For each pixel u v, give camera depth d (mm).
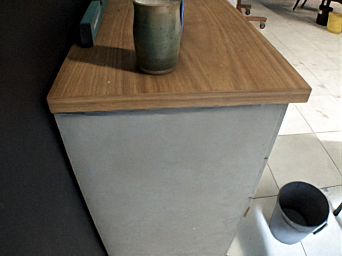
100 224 627
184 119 431
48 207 366
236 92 393
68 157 462
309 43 2901
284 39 2937
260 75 427
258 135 473
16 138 286
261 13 3707
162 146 466
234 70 436
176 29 377
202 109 421
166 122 431
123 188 535
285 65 460
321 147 1566
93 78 407
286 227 993
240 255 1052
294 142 1600
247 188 583
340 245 1055
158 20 356
